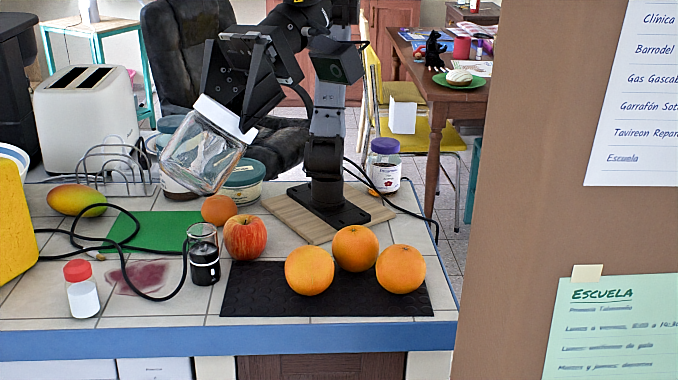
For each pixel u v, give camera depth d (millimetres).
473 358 477
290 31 721
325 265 881
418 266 886
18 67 1288
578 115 322
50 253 1009
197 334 849
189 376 937
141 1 4290
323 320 865
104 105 1276
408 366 938
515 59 378
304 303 895
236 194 1148
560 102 320
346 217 1098
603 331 390
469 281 487
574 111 321
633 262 367
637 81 315
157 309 880
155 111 4419
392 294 919
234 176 1151
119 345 850
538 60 342
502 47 403
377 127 2660
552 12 323
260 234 982
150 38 2366
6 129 1295
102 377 928
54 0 4484
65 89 1269
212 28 2610
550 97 326
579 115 322
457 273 2611
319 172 1083
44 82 1311
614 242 360
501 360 410
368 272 971
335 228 1078
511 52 386
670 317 387
